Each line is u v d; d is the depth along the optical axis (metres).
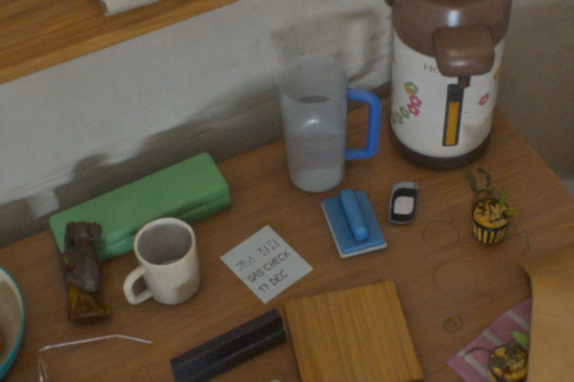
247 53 1.496
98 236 1.408
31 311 1.436
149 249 1.429
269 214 1.518
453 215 1.500
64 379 1.368
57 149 1.464
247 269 1.459
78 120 1.443
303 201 1.529
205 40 1.443
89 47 1.138
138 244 1.390
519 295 1.411
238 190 1.548
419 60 1.399
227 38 1.458
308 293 1.430
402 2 1.363
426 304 1.410
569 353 1.266
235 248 1.483
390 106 1.560
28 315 1.432
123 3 1.153
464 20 1.330
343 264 1.457
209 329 1.403
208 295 1.437
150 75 1.443
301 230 1.497
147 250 1.426
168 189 1.491
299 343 1.367
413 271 1.444
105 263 1.479
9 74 1.116
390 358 1.346
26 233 1.556
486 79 1.428
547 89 1.890
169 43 1.418
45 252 1.496
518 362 1.262
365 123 1.618
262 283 1.444
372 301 1.401
